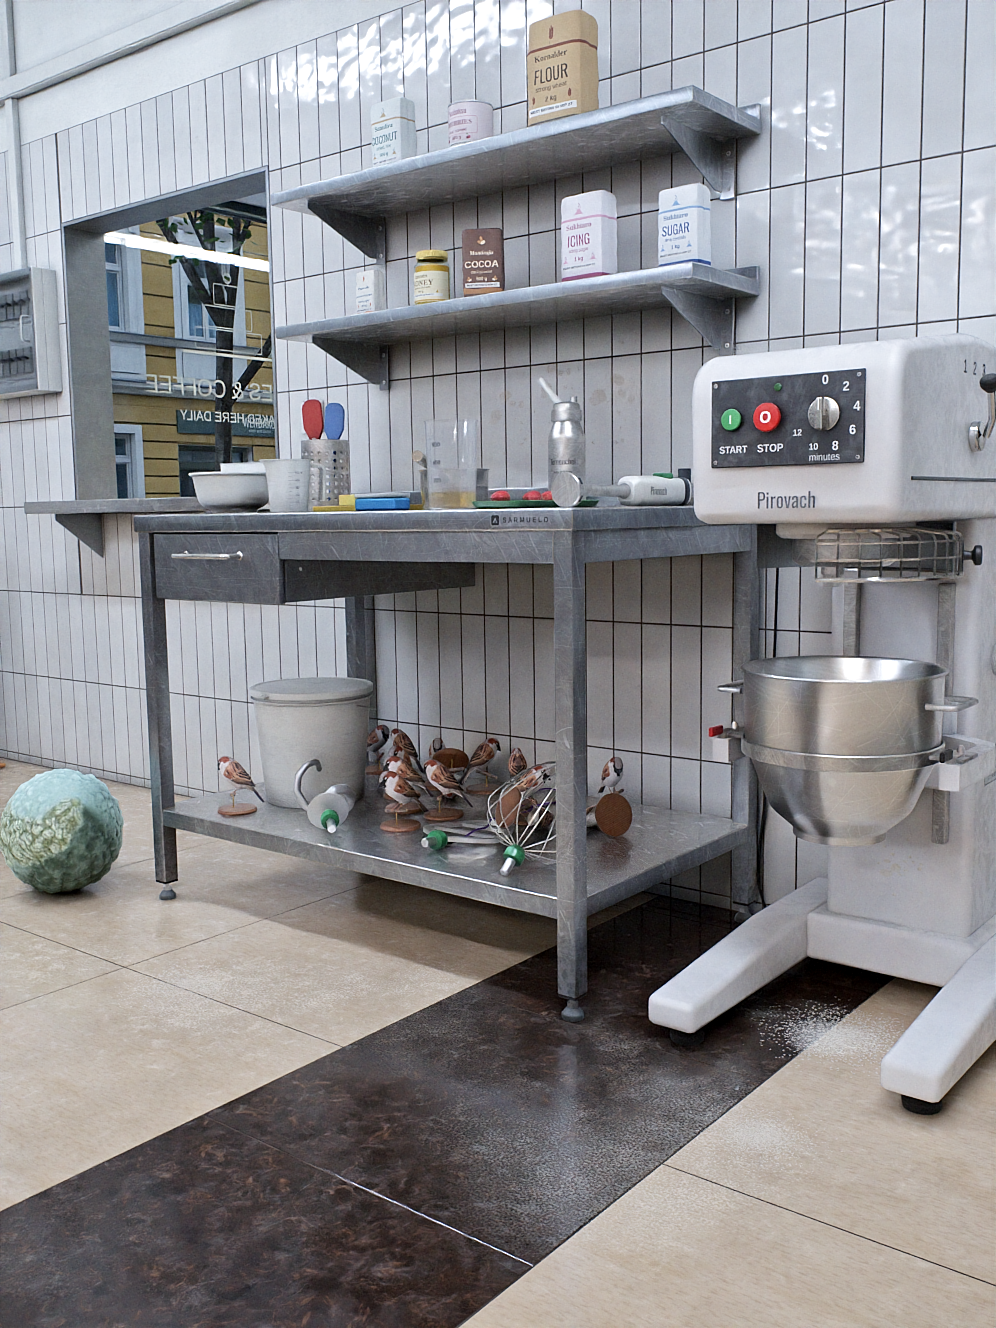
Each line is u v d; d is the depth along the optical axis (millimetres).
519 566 3045
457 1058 2044
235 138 3525
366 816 2780
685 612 2766
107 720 4223
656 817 2729
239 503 2798
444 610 3214
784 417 1802
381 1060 2042
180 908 2850
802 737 1910
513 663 3089
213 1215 1598
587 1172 1686
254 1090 1943
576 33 2550
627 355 2792
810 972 2396
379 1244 1528
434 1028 2165
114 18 3812
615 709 2911
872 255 2421
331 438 3181
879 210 2405
